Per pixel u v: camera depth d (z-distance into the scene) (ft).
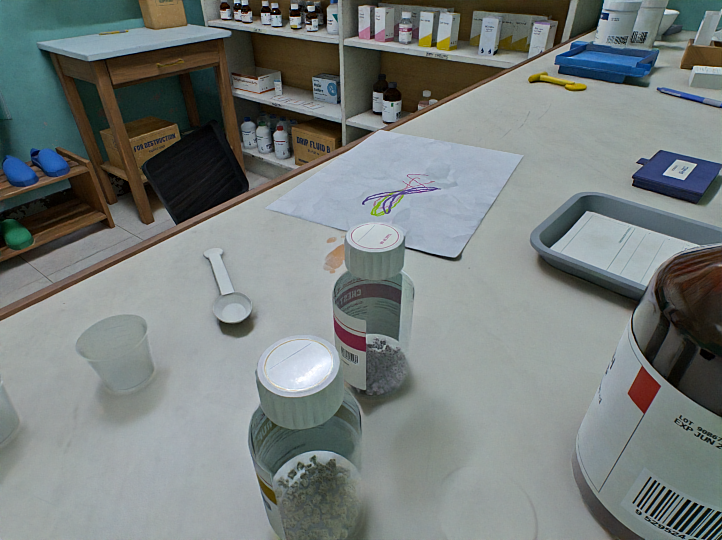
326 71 7.645
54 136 6.995
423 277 1.287
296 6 6.636
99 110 7.377
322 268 1.324
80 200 7.474
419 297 1.216
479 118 2.413
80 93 7.071
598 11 4.998
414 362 1.030
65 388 0.974
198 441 0.870
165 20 7.275
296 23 6.725
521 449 0.854
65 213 7.124
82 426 0.898
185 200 6.419
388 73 6.944
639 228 1.445
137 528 0.742
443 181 1.787
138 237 7.029
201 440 0.872
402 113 6.983
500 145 2.100
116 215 7.573
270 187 1.764
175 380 0.991
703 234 1.374
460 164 1.921
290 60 8.012
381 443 0.865
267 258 1.367
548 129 2.271
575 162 1.938
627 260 1.303
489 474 0.814
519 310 1.172
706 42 3.185
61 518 0.756
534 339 1.087
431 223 1.525
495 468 0.824
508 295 1.221
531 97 2.725
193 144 6.738
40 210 7.204
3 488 0.797
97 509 0.767
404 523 0.747
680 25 4.489
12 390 0.971
